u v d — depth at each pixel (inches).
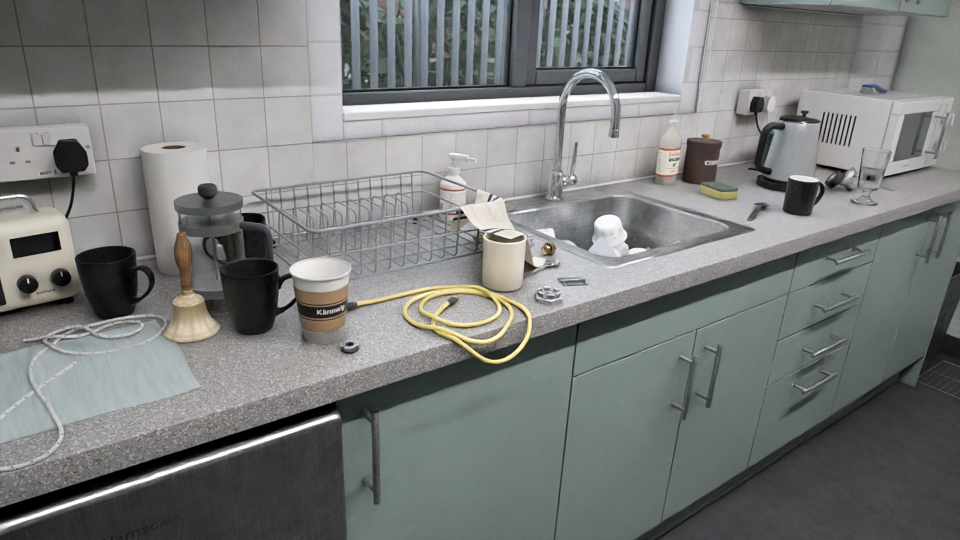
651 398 57.97
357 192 59.35
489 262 46.11
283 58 51.60
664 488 65.00
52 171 43.18
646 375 56.25
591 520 58.58
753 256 57.57
